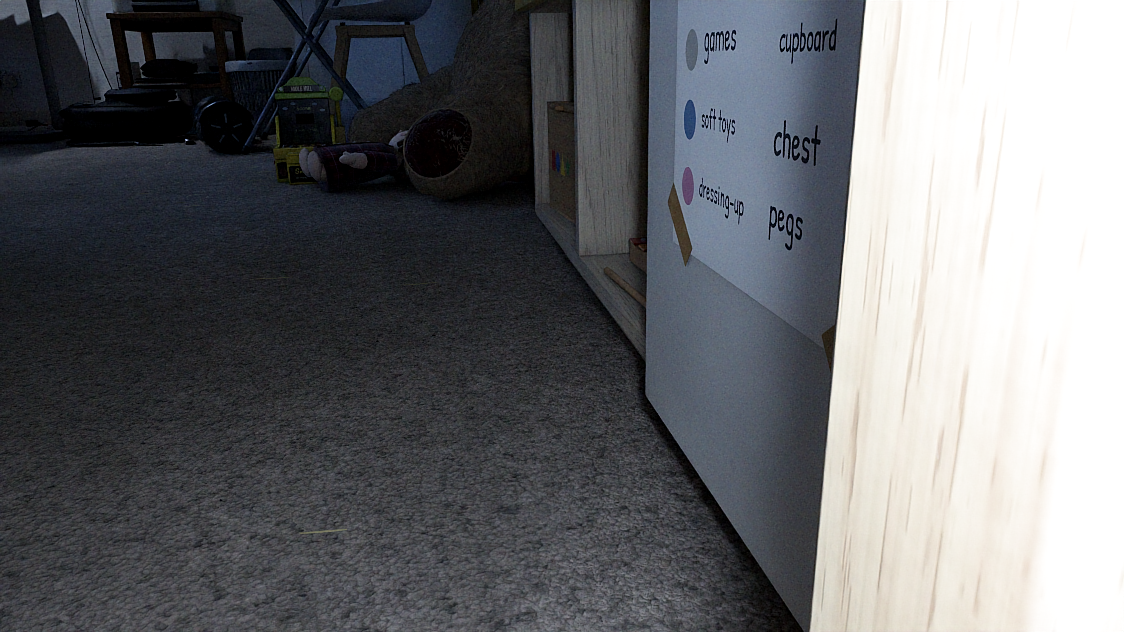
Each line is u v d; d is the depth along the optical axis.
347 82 3.221
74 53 3.770
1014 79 0.070
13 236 1.422
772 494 0.332
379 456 0.594
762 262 0.322
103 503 0.538
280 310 0.955
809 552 0.301
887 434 0.095
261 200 1.746
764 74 0.308
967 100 0.077
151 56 3.728
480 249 1.243
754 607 0.422
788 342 0.306
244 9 3.831
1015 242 0.072
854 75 0.244
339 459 0.591
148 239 1.371
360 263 1.173
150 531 0.504
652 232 0.487
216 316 0.938
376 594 0.439
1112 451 0.066
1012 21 0.070
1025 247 0.070
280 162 1.994
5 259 1.248
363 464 0.583
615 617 0.417
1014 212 0.071
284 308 0.963
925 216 0.084
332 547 0.483
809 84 0.273
